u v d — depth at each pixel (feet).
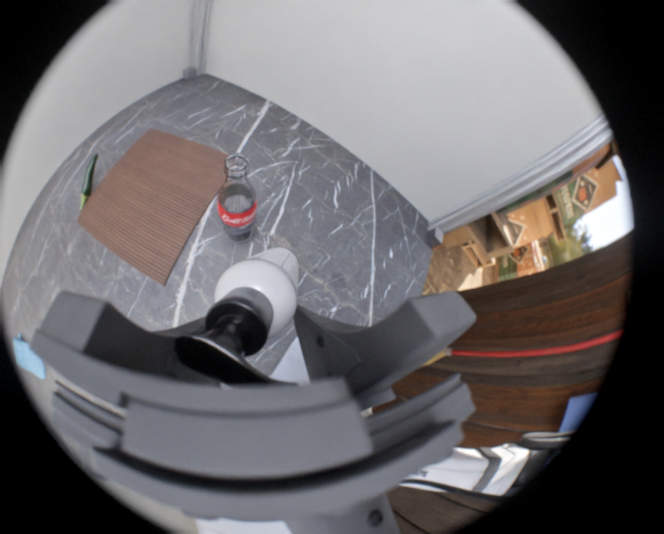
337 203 1.290
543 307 1.197
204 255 0.893
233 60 1.141
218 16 0.669
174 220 0.868
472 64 0.459
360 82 0.983
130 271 0.708
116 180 0.764
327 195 1.283
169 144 0.972
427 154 1.164
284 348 0.887
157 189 0.871
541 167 0.521
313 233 1.151
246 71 1.228
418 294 1.306
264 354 0.843
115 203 0.737
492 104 0.573
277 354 0.865
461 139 0.907
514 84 0.355
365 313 1.104
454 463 0.191
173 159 0.957
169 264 0.798
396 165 1.402
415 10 0.345
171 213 0.871
